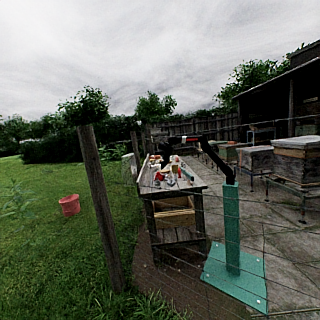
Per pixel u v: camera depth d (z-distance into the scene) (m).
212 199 2.378
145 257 1.429
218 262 1.263
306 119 5.638
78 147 9.556
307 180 1.575
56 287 1.234
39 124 30.710
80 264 1.394
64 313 1.014
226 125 6.549
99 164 0.971
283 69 10.422
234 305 0.960
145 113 26.119
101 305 1.039
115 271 1.082
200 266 1.261
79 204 2.589
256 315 0.898
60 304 1.077
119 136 7.365
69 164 8.551
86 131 0.897
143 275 1.249
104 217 1.002
